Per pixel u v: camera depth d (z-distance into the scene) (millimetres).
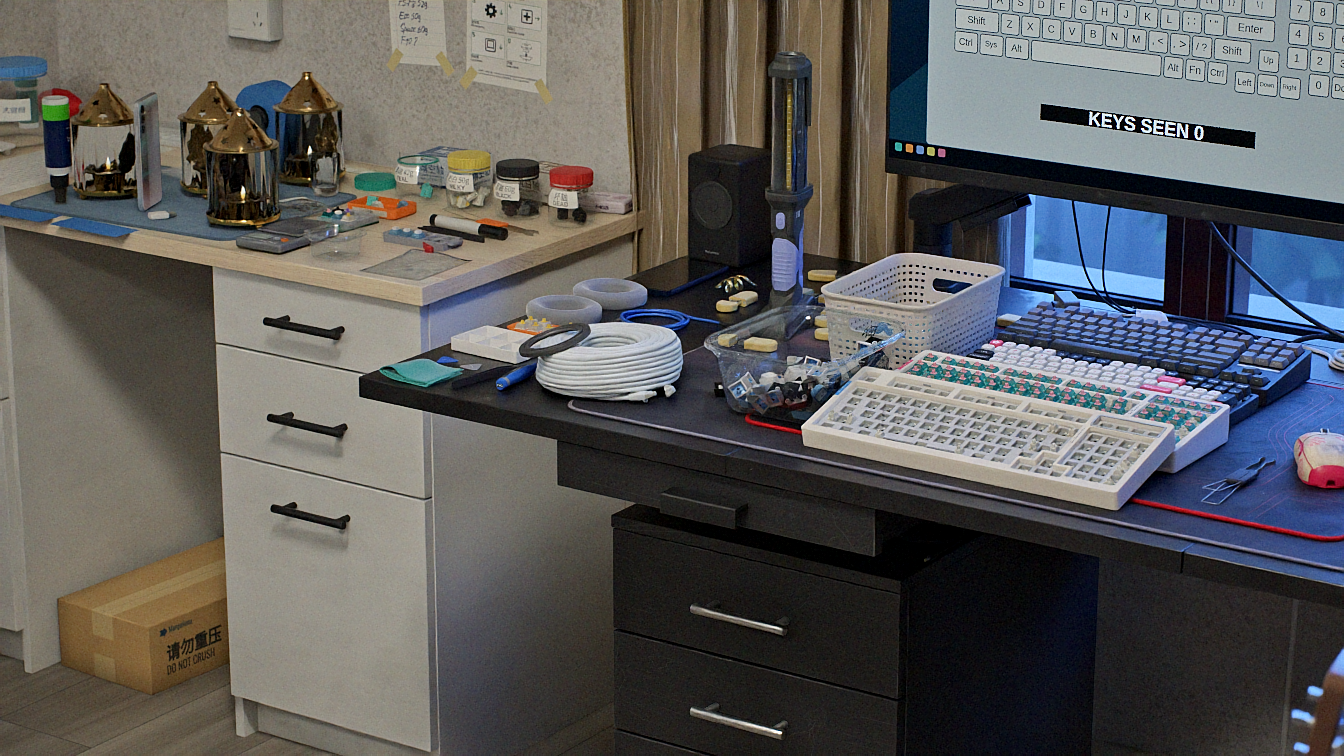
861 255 4333
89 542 4886
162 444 4988
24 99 4931
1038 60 3807
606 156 4635
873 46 4222
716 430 3560
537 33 4652
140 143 4505
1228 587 4221
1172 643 4290
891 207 4259
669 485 3549
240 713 4588
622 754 3861
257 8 4908
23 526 4760
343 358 4281
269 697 4520
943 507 3338
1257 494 3336
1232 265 4205
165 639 4747
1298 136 3639
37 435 4753
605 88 4606
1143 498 3324
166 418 4986
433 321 4208
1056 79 3799
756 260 4271
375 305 4225
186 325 4989
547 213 4544
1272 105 3648
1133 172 3771
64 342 4768
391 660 4366
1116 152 3777
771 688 3706
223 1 4989
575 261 4458
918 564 3615
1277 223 3679
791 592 3656
